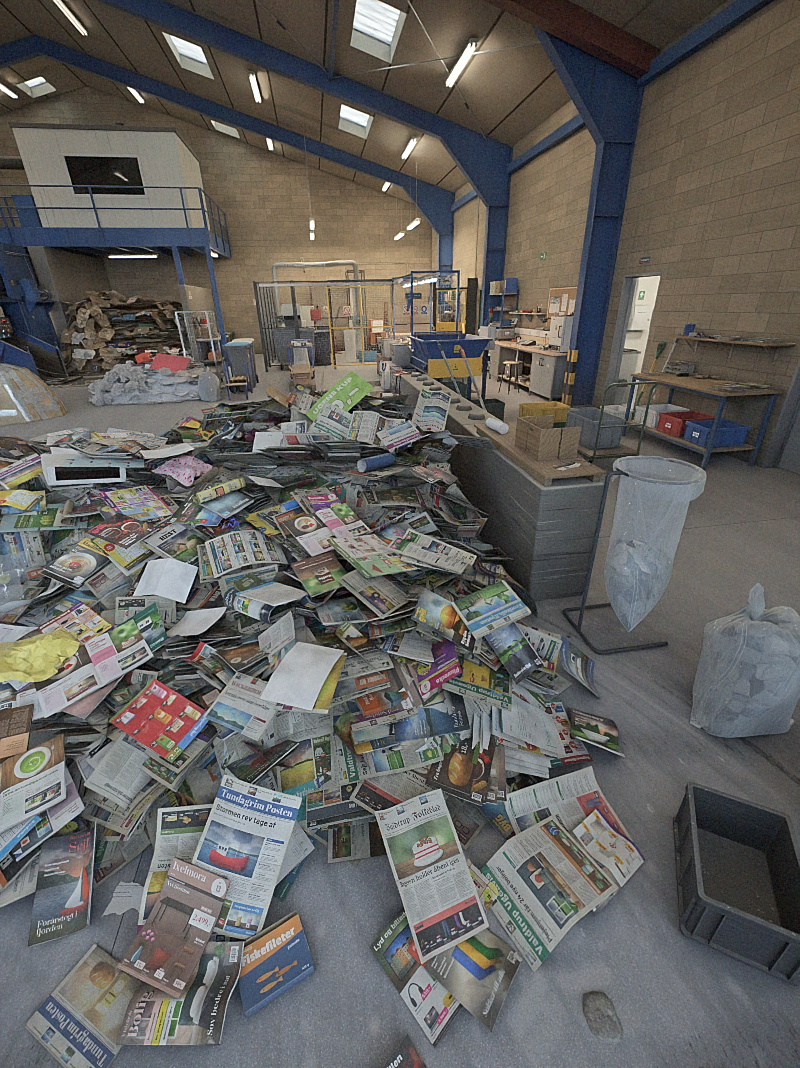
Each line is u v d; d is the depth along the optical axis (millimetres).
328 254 17757
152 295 17367
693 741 2029
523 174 10174
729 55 5154
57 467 2962
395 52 8250
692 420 5551
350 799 1609
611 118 6618
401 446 3029
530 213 10025
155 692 1818
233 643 2237
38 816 1603
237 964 1329
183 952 1345
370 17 7954
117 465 2847
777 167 4750
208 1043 1191
